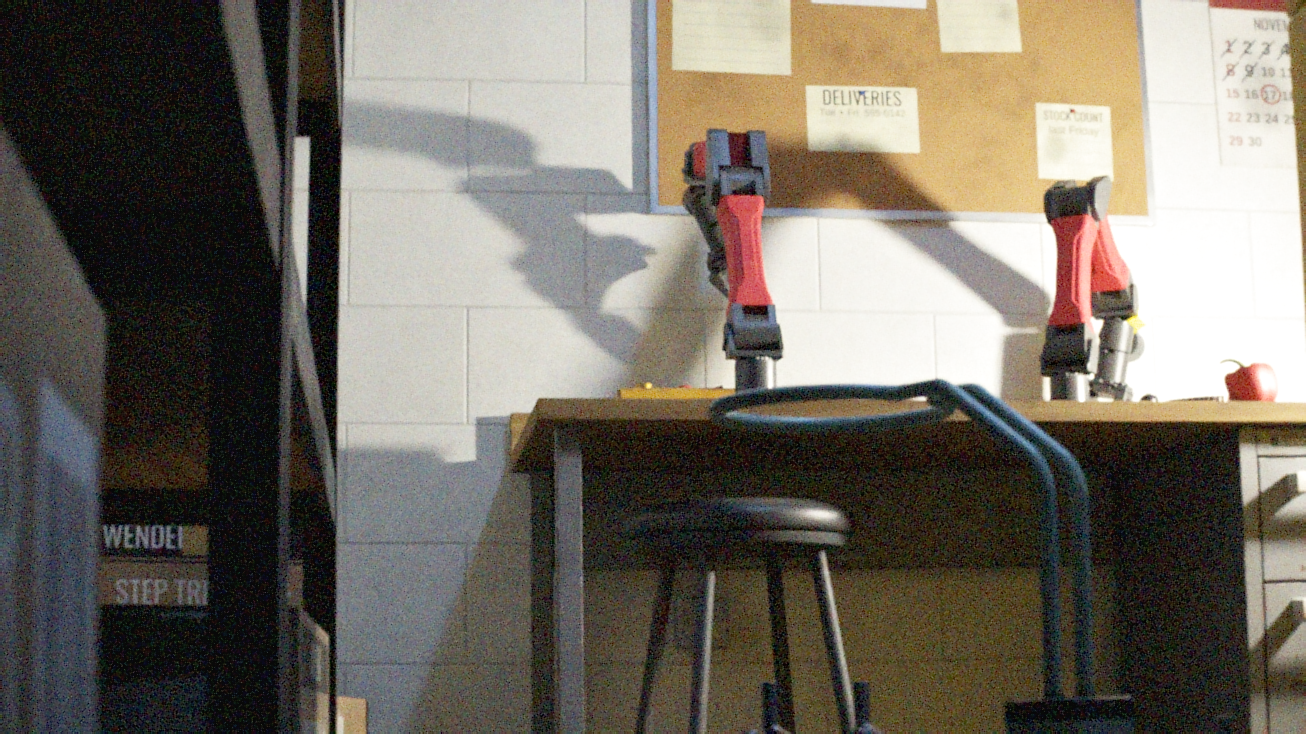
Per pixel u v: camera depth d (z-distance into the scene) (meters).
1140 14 3.946
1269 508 3.182
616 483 3.605
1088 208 3.483
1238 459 3.194
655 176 3.770
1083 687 1.123
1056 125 3.883
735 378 3.201
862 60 3.856
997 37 3.897
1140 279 3.876
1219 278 3.897
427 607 3.610
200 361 1.453
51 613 0.511
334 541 2.242
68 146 0.912
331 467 2.063
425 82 3.764
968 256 3.839
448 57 3.777
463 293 3.709
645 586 3.664
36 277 0.483
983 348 3.814
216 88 0.707
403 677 3.585
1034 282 3.848
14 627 0.451
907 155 3.836
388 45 3.767
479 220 3.735
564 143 3.778
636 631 3.649
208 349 1.408
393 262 3.702
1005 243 3.853
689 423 3.085
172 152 0.927
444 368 3.683
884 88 3.851
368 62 3.757
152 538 2.606
